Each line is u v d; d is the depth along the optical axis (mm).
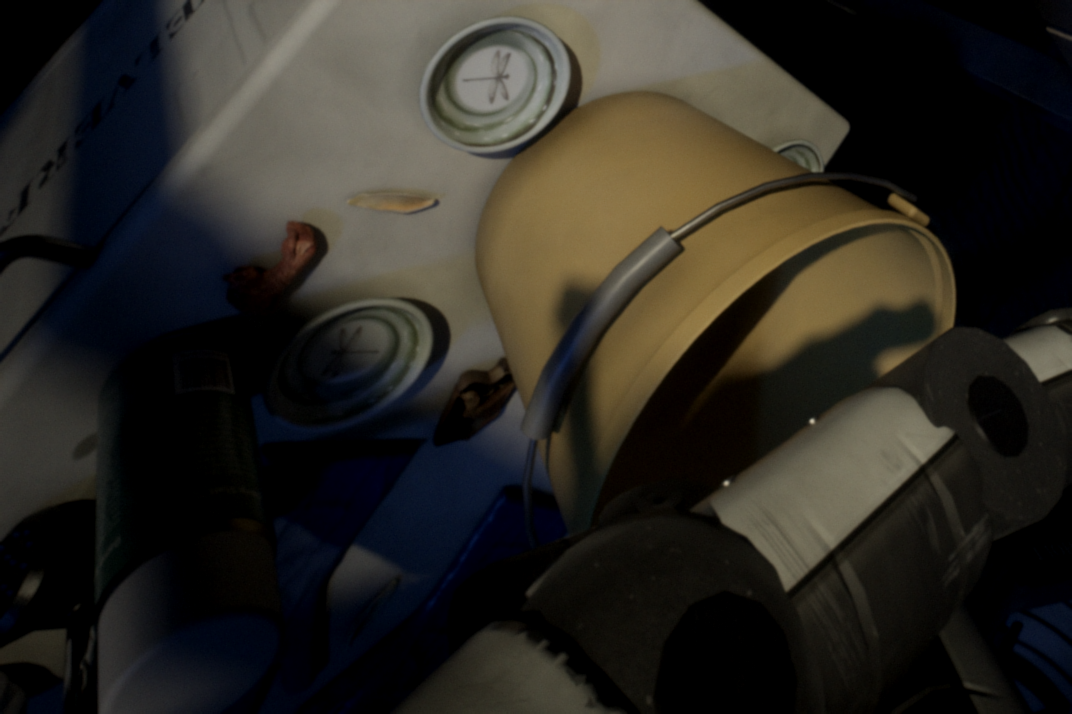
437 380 570
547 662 60
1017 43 755
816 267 612
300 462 510
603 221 454
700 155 493
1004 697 84
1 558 410
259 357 482
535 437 373
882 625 75
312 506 530
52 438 424
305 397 497
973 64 769
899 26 843
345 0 449
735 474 547
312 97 454
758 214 427
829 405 573
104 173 517
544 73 534
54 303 417
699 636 63
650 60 602
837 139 784
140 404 401
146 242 423
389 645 611
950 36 801
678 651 62
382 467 553
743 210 431
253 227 456
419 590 622
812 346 600
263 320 476
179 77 537
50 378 414
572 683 58
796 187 462
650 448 550
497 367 595
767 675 64
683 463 547
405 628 618
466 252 552
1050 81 716
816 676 68
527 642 62
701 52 633
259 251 462
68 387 421
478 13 502
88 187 519
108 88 614
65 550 405
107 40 692
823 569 75
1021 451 98
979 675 87
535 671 59
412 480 584
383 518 578
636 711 59
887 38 886
